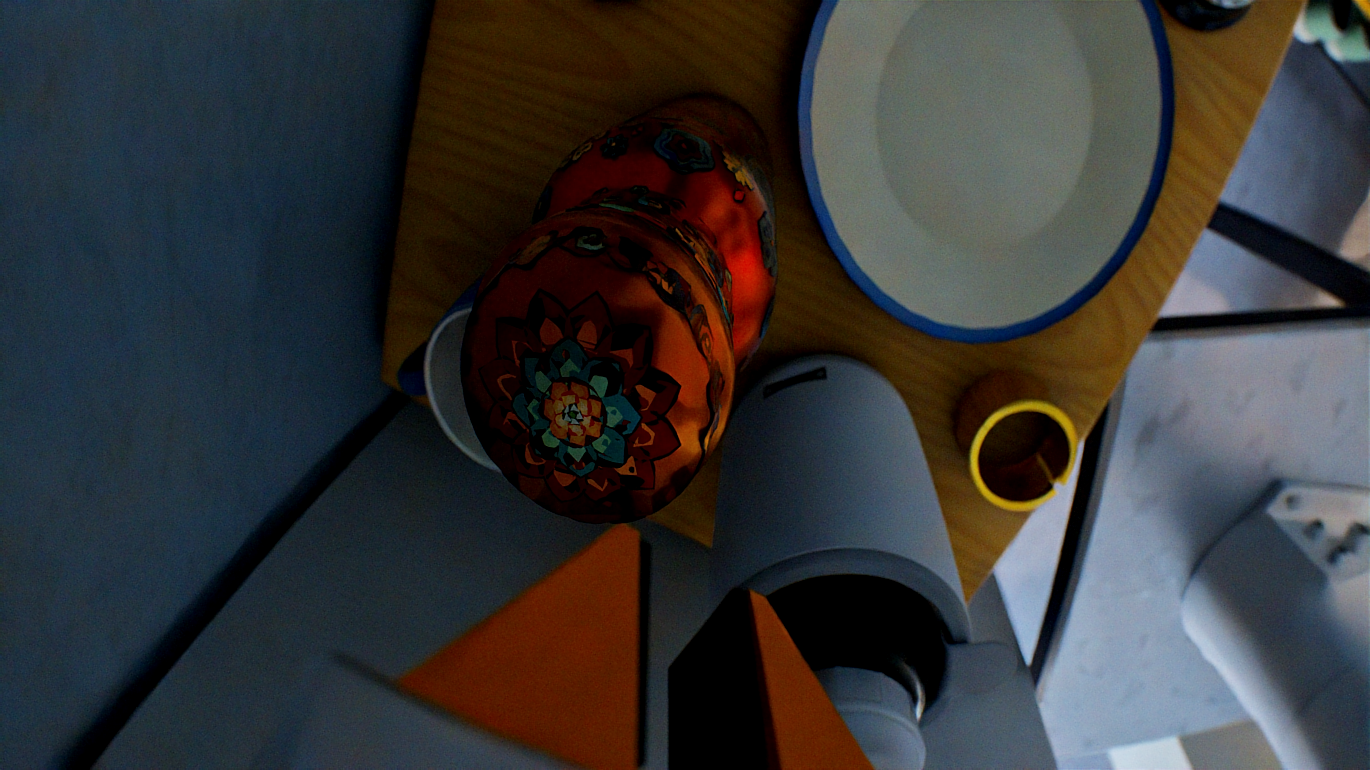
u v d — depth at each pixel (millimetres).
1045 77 241
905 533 197
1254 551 340
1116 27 218
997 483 317
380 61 289
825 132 264
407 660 293
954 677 197
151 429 206
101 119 140
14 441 136
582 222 102
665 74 281
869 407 263
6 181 113
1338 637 257
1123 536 387
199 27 167
